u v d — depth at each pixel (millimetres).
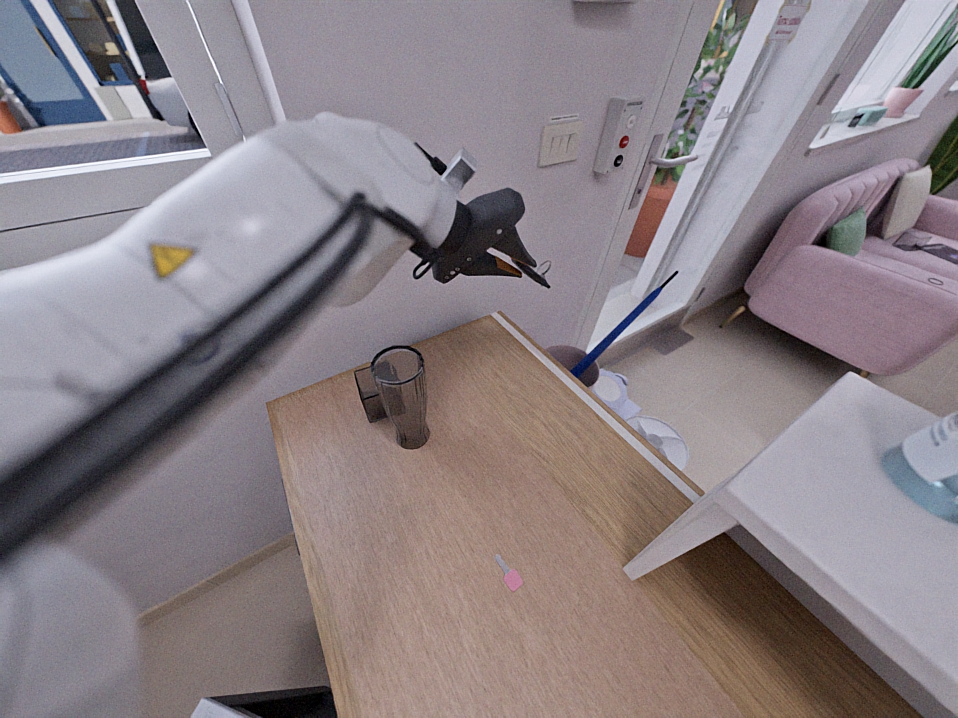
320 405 680
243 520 967
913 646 199
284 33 414
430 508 535
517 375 741
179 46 479
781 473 273
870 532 242
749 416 1566
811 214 1501
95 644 68
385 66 487
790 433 300
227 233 132
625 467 587
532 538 504
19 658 57
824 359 1832
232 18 491
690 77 816
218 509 883
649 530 514
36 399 94
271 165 141
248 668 954
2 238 505
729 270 1871
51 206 508
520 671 400
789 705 382
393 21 461
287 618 1034
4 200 481
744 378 1734
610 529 515
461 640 421
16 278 107
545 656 410
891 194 1928
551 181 788
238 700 503
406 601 449
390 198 174
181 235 130
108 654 71
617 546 498
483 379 732
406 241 226
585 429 642
